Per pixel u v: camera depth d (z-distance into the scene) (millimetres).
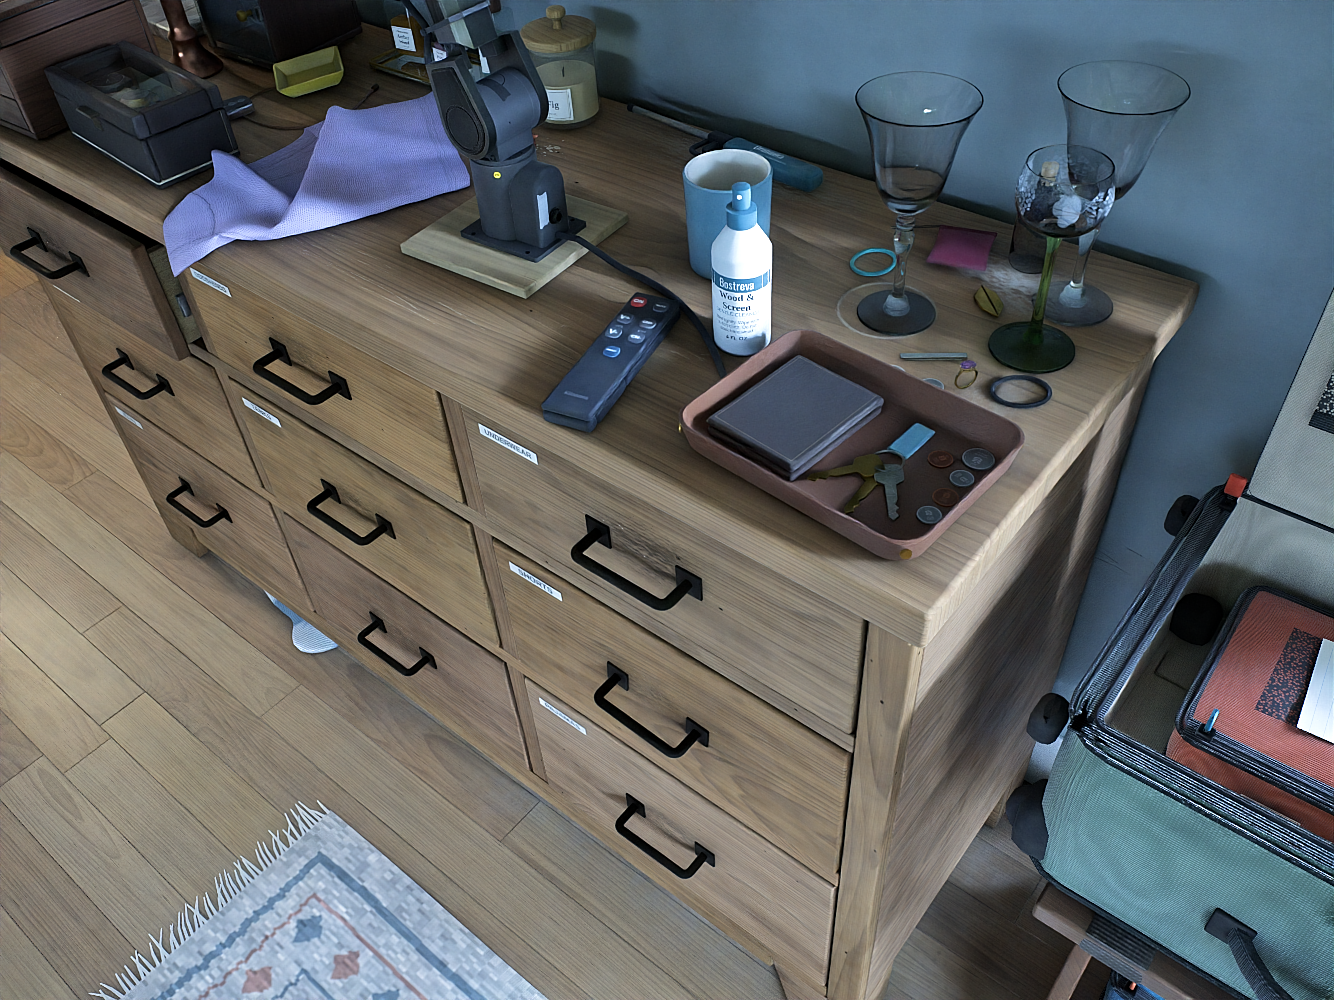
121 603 1962
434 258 1088
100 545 2071
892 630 772
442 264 1086
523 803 1632
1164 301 989
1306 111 898
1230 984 867
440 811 1629
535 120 1043
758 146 1195
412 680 1622
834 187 1167
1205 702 926
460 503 1178
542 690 1325
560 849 1576
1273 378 1044
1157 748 992
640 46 1310
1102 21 959
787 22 1162
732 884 1287
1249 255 993
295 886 1550
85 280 1428
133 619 1933
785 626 906
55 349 2544
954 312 993
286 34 1436
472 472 1120
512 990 1430
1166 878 838
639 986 1431
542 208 1054
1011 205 1116
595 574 977
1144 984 905
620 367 929
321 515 1354
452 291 1061
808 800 1051
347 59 1482
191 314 1372
